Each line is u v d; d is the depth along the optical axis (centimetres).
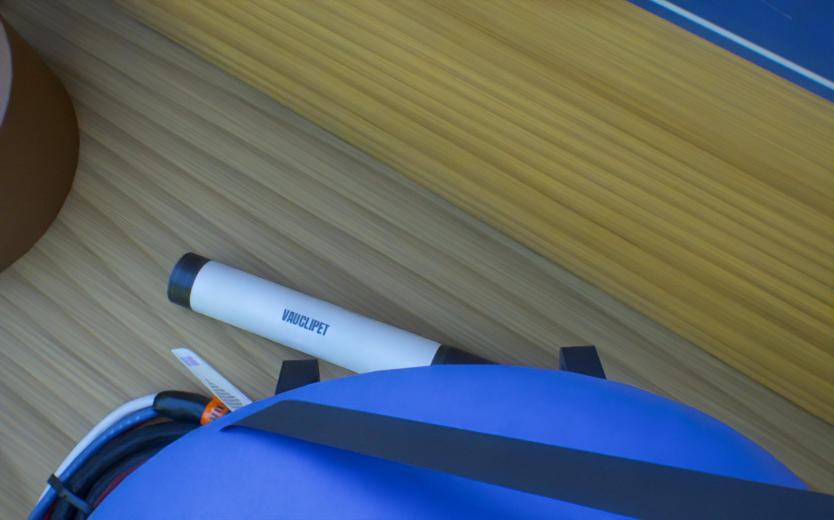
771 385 28.6
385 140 30.3
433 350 29.0
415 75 24.4
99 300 32.2
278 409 8.1
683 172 20.4
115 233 32.9
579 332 30.3
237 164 33.3
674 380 29.6
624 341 30.1
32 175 31.3
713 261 23.4
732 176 19.3
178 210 33.0
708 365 29.6
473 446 6.2
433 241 31.7
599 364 11.3
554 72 20.0
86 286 32.4
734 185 19.6
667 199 22.0
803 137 16.7
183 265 30.5
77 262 32.7
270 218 32.5
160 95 34.4
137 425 30.2
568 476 5.4
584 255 28.5
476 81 22.6
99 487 28.9
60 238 33.0
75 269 32.6
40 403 31.2
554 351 30.2
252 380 30.8
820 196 18.0
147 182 33.4
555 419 7.6
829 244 19.4
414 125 27.6
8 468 30.7
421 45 22.7
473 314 30.8
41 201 32.2
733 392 29.3
